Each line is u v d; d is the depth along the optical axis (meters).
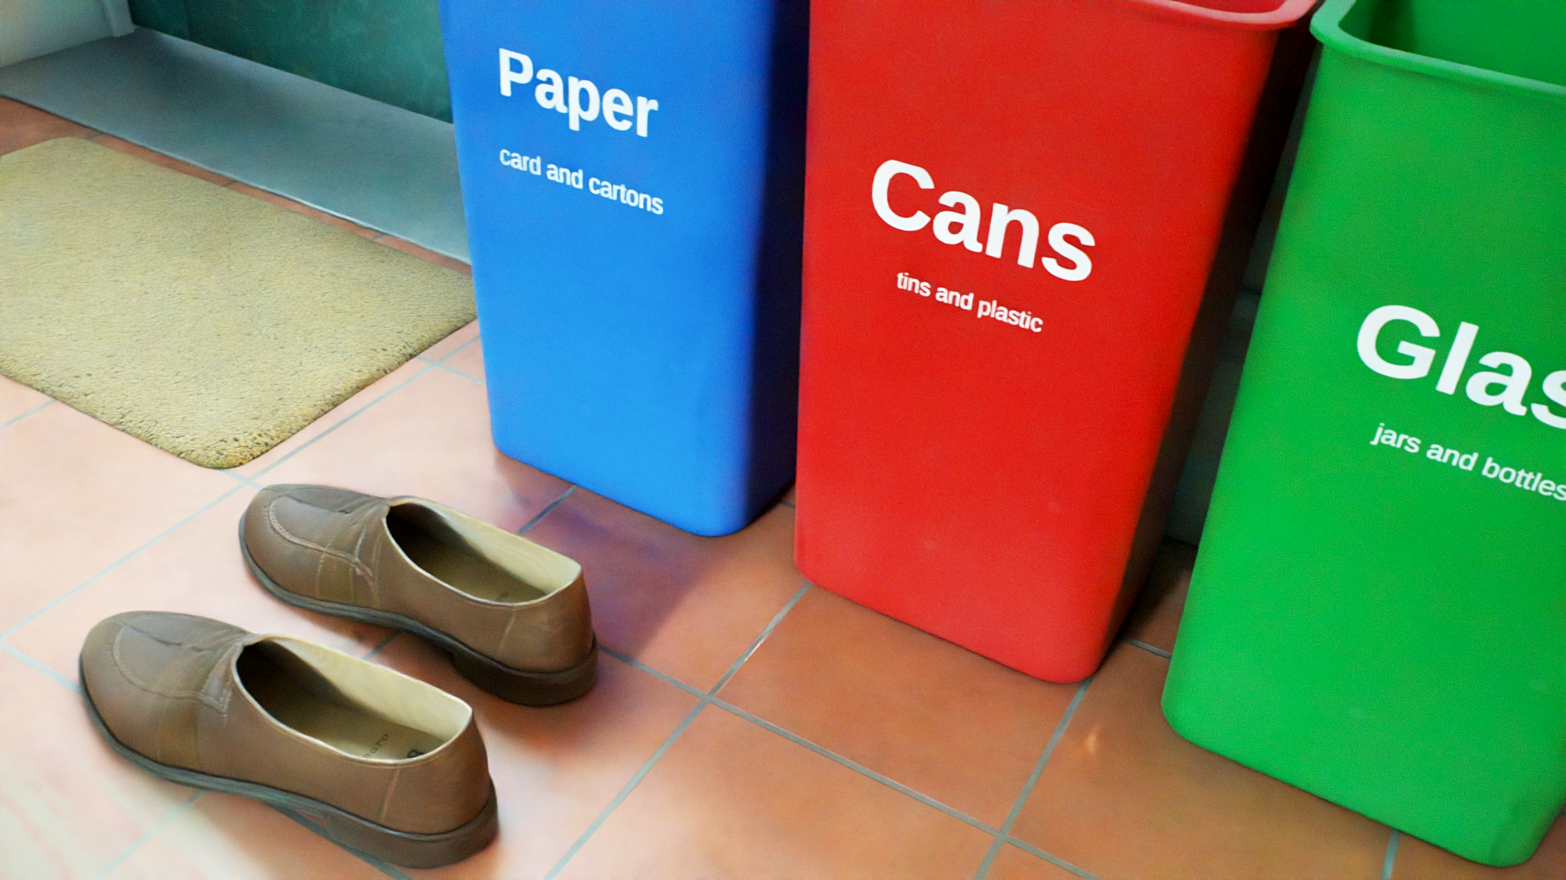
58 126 1.483
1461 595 0.709
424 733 0.775
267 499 0.927
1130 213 0.694
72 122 1.494
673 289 0.874
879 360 0.820
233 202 1.339
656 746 0.821
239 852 0.737
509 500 1.005
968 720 0.857
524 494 1.012
